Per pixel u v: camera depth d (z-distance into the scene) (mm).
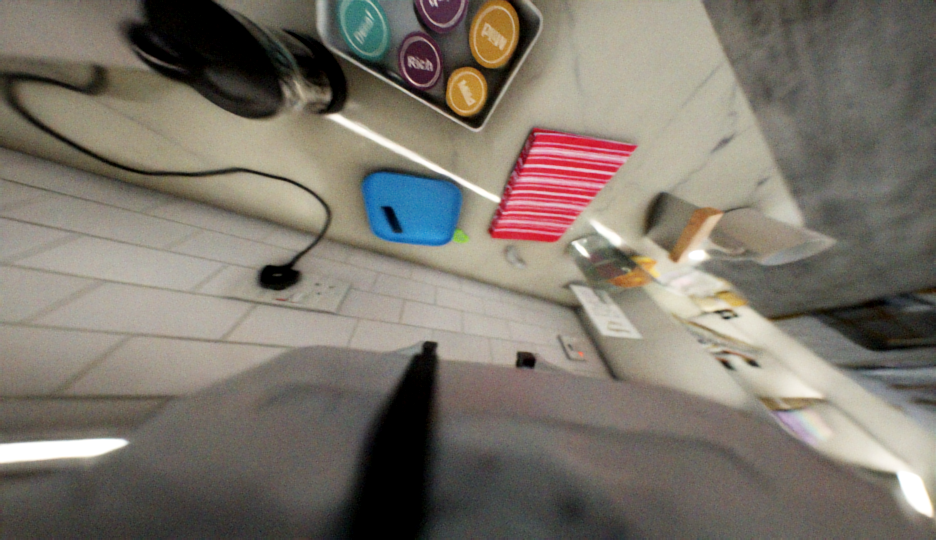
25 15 129
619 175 342
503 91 228
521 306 649
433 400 56
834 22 685
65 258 243
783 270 2013
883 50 743
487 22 189
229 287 302
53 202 274
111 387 197
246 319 285
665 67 232
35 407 173
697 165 329
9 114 259
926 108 895
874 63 771
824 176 1163
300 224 423
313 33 207
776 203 396
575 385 87
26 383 178
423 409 50
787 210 411
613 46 217
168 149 297
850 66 777
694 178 349
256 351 266
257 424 53
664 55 224
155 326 239
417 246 487
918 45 734
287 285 329
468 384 82
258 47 136
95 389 192
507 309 601
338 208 390
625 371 599
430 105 238
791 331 2981
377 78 236
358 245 481
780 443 58
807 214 1402
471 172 333
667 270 595
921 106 889
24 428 165
